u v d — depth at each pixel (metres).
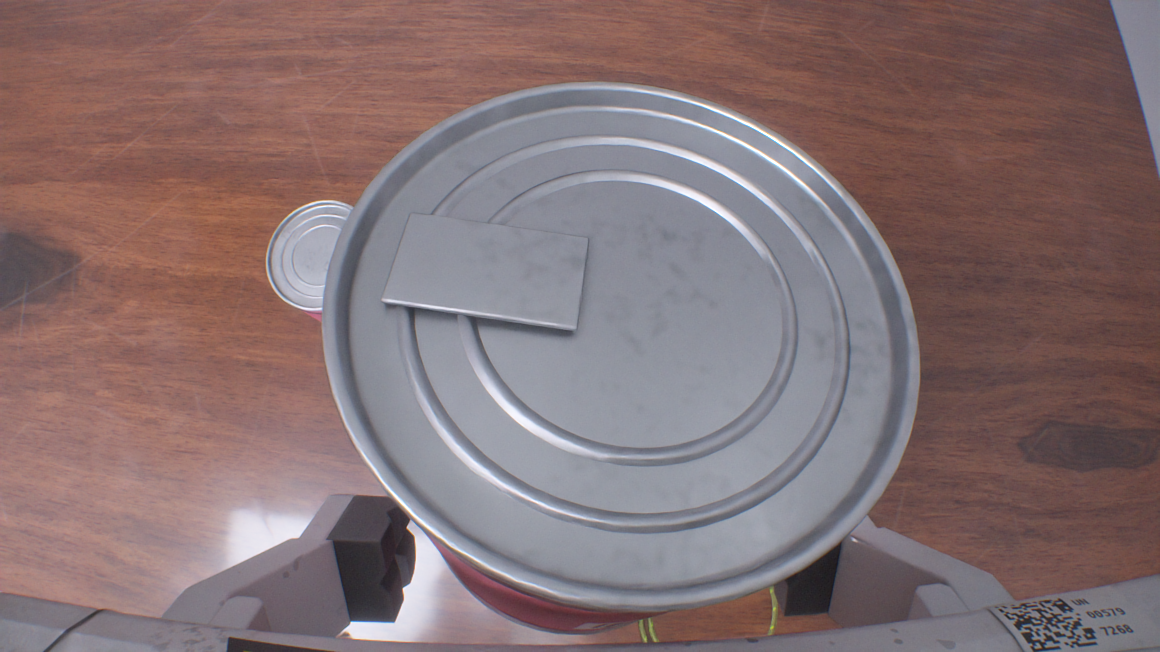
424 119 0.504
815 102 0.518
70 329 0.453
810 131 0.511
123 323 0.456
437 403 0.067
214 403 0.443
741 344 0.076
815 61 0.529
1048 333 0.474
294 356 0.454
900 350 0.075
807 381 0.074
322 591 0.093
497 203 0.083
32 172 0.487
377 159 0.494
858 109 0.518
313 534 0.095
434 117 0.504
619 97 0.093
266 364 0.452
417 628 0.410
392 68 0.516
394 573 0.102
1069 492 0.442
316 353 0.455
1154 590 0.060
